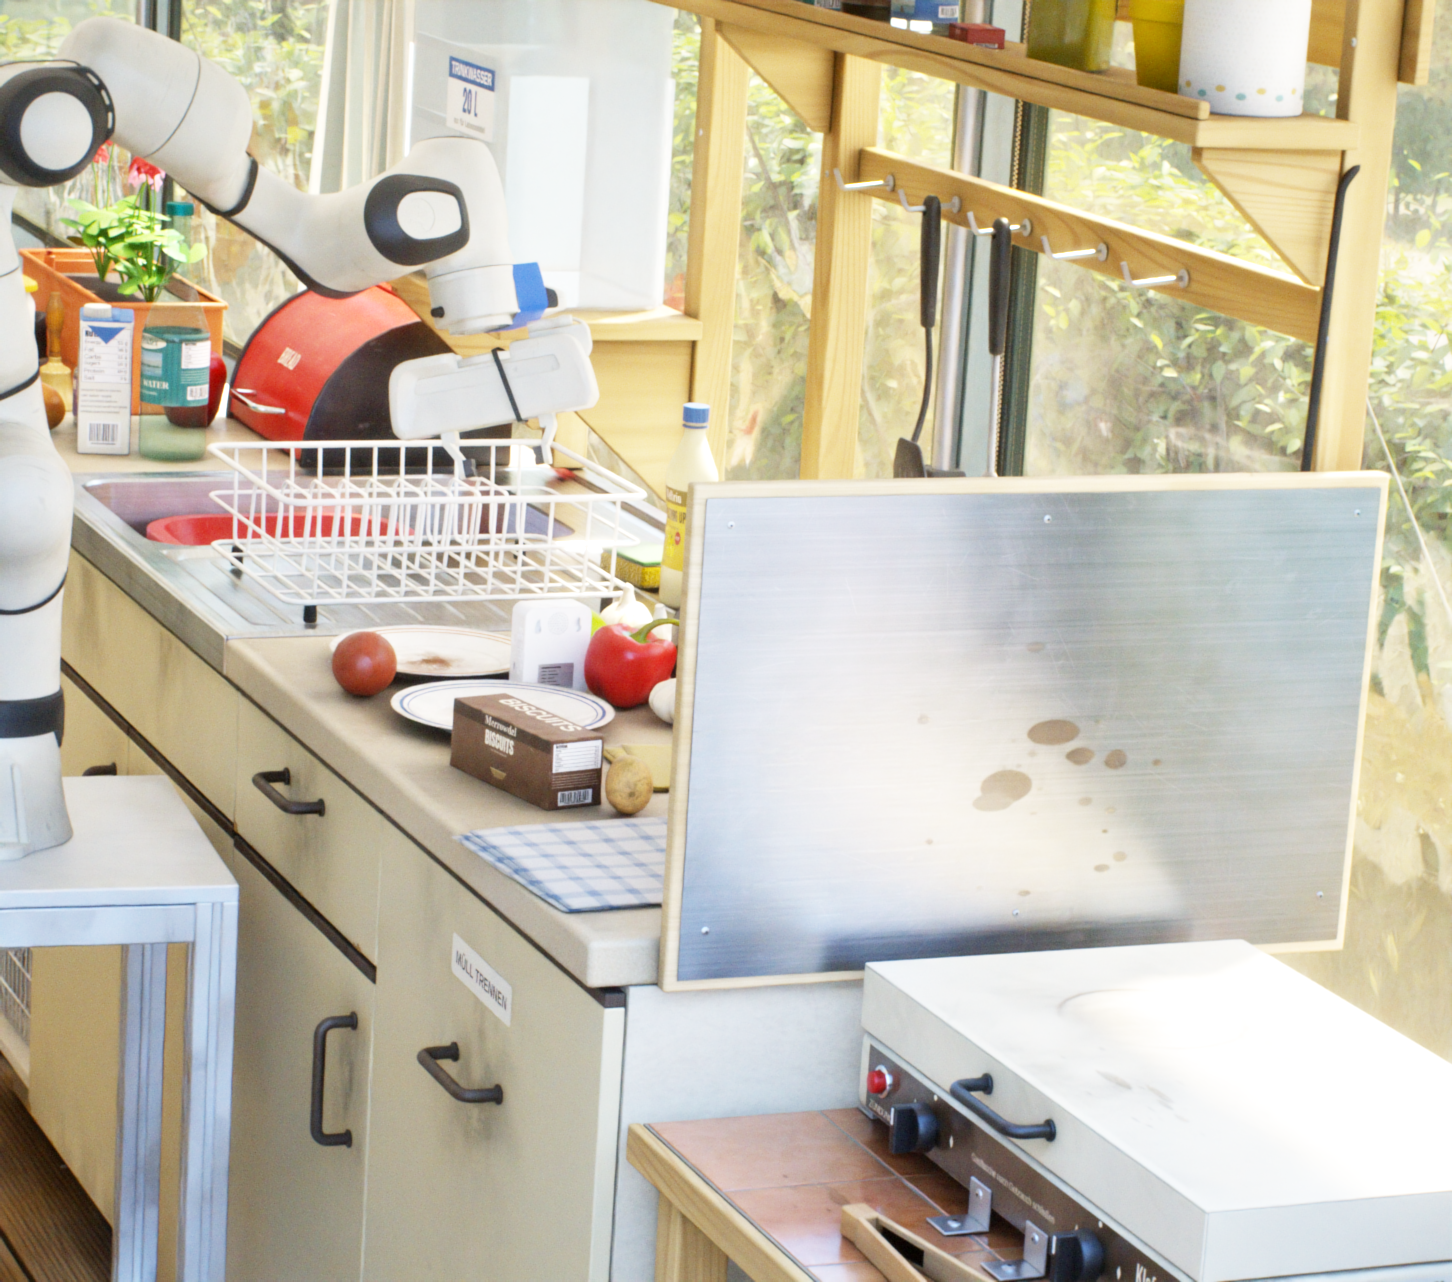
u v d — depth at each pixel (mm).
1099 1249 2898
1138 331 8571
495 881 3425
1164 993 3228
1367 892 7652
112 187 11821
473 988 3529
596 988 3267
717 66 4520
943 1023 3132
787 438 9702
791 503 3188
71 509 3888
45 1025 4925
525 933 3410
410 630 4141
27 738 3985
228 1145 3987
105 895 3894
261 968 4104
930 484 3230
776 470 10592
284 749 4010
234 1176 4214
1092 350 8903
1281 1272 2808
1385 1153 2905
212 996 3955
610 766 3593
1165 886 3390
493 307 4144
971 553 3255
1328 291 3353
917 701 3267
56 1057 4881
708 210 4555
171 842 4054
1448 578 7753
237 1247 4212
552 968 3357
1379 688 7610
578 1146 3315
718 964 3256
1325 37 3448
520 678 3960
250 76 17409
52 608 3973
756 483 3178
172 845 4044
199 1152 3980
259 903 4103
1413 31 3326
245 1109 4171
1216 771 3383
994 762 3305
